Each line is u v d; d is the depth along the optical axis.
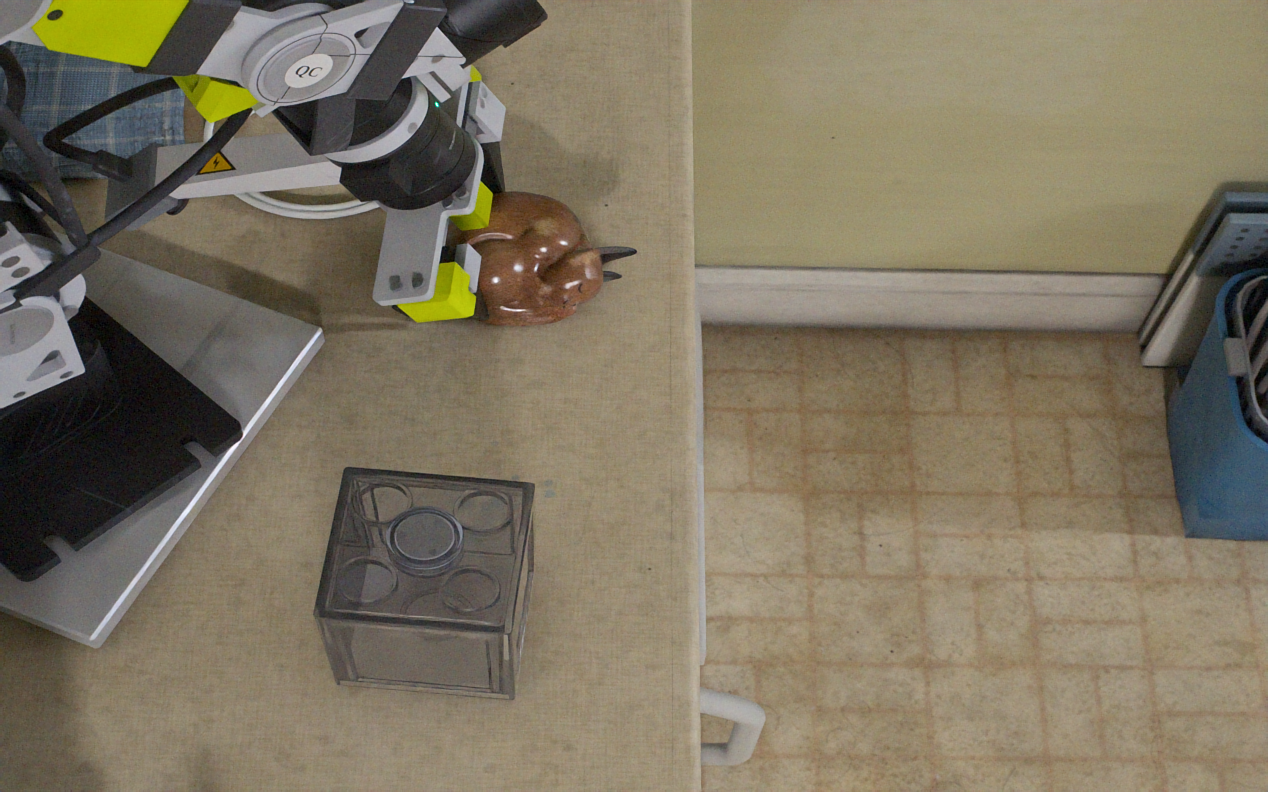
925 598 1.971
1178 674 1.942
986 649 1.946
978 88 1.735
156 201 0.888
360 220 1.082
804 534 2.000
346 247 1.073
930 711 1.912
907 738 1.897
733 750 1.455
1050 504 2.029
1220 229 1.860
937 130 1.796
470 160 0.960
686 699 0.953
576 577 0.982
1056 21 1.646
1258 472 1.839
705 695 1.365
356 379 1.032
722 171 1.859
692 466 1.017
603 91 1.133
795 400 2.077
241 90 0.859
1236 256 1.895
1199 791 1.883
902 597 1.970
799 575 1.977
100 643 0.950
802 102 1.754
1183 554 2.007
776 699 1.911
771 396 2.078
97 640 0.944
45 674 0.945
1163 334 2.042
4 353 0.883
